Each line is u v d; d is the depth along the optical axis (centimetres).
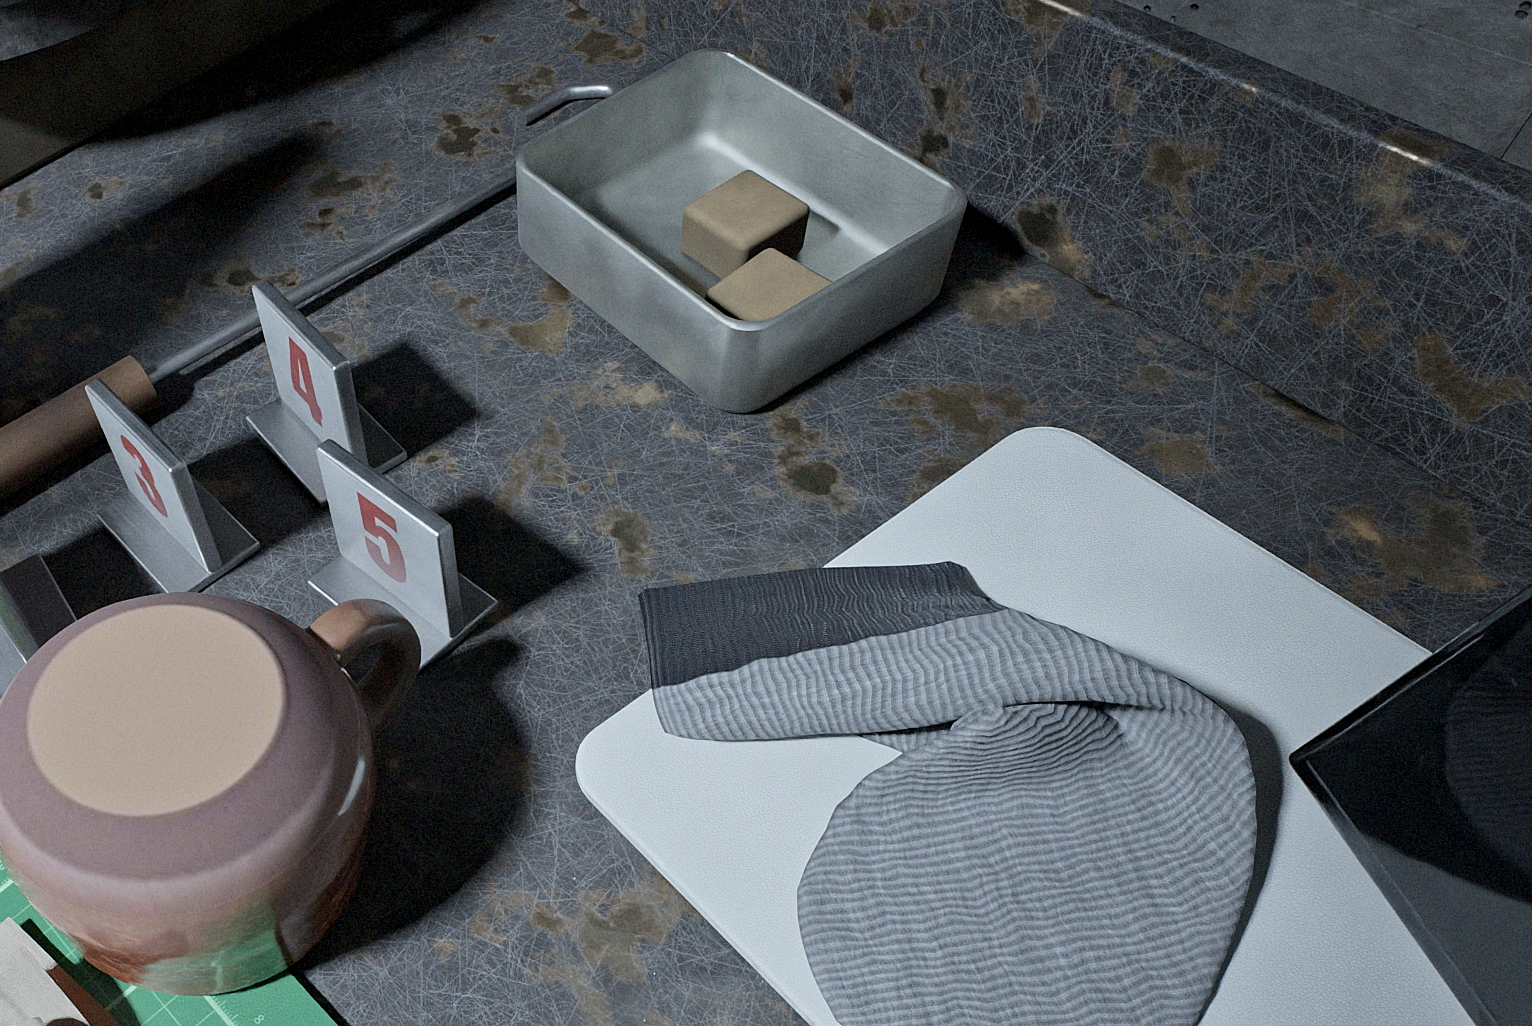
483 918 34.1
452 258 47.6
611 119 45.1
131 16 52.5
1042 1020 29.5
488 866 34.8
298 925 31.6
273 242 49.8
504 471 41.9
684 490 40.2
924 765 31.8
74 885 29.3
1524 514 34.5
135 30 53.0
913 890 31.6
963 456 39.1
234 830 28.8
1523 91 30.4
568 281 44.7
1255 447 37.5
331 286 47.9
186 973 31.8
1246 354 38.4
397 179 50.5
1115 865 31.1
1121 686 30.0
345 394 39.0
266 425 44.2
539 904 34.0
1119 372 39.7
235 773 29.0
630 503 40.3
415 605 38.6
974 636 31.8
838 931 31.4
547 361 44.1
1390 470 36.3
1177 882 30.5
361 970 33.9
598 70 51.9
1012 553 36.5
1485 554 34.5
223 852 28.7
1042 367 40.3
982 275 42.7
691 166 47.4
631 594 38.6
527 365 44.1
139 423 38.3
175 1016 33.7
